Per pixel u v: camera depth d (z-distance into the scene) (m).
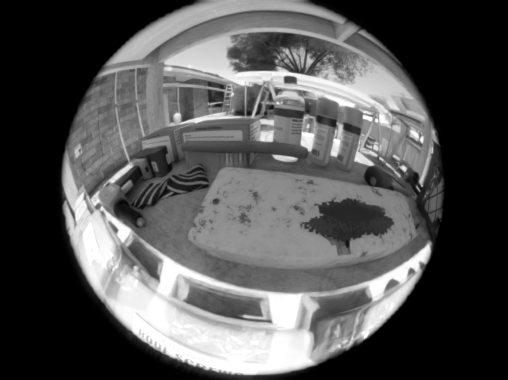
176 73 2.671
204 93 5.182
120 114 0.699
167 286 0.088
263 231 0.091
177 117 3.677
